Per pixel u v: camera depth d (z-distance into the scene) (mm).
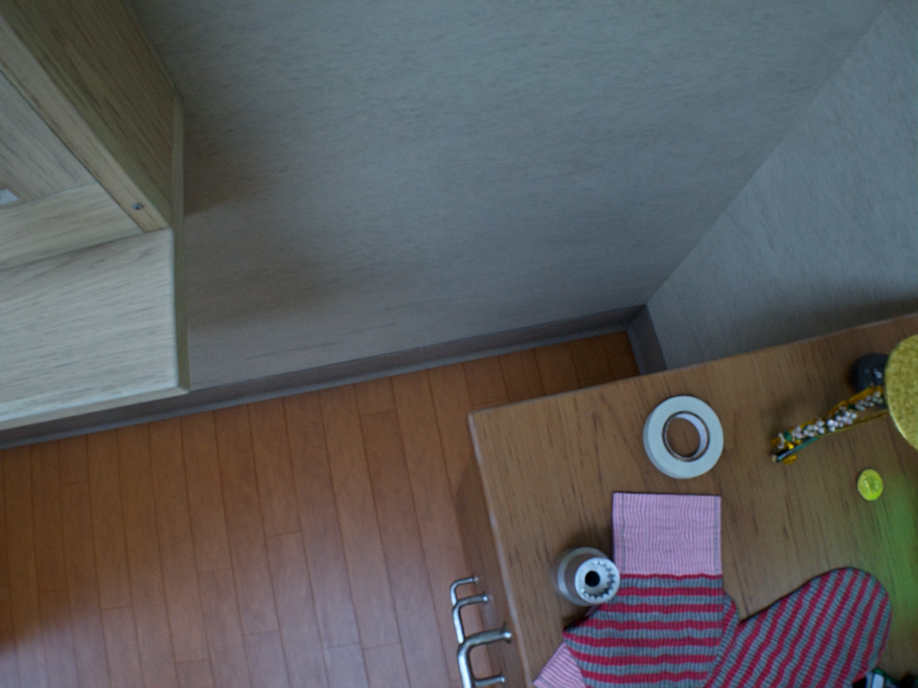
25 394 310
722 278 826
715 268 840
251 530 1085
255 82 404
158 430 1143
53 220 303
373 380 1180
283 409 1160
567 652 286
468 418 330
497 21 396
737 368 338
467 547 898
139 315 325
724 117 560
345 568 1067
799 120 580
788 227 647
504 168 587
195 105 410
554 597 298
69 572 1047
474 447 326
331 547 1078
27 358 317
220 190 520
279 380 1102
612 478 318
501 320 1046
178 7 324
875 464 320
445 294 878
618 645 275
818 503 313
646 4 399
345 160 522
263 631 1026
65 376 313
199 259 627
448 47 413
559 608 297
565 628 285
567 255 830
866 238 522
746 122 574
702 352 933
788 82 514
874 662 270
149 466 1119
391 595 1052
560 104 503
